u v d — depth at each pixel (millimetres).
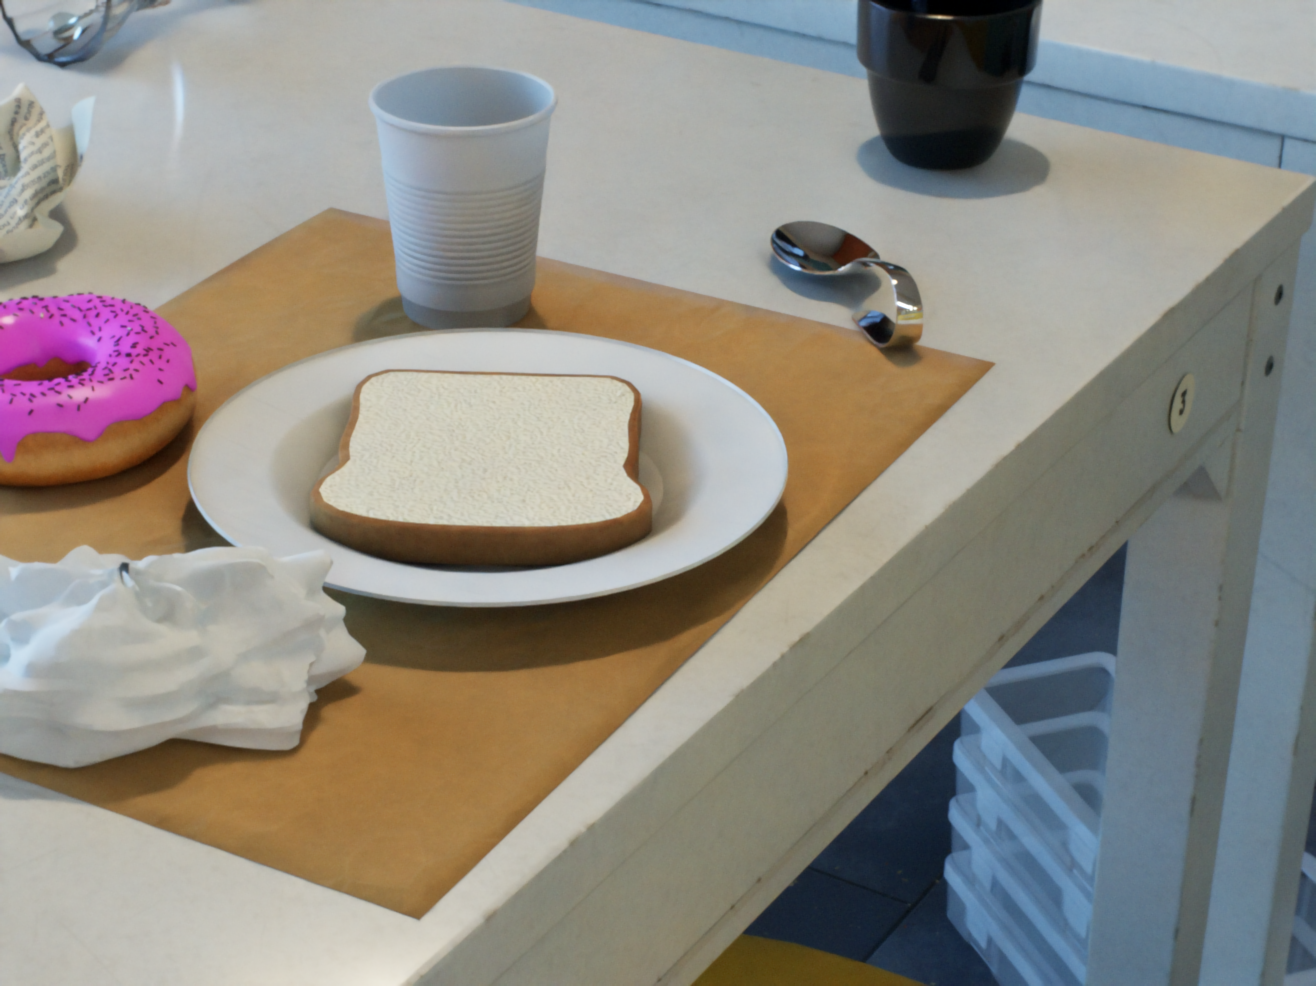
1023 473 1028
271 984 738
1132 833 1379
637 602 911
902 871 2078
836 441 1015
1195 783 1349
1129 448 1141
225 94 1318
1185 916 1392
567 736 843
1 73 1338
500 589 884
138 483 979
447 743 839
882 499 978
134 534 947
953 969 1977
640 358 1030
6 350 1009
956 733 2242
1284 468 1435
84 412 960
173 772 823
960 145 1233
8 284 1125
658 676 872
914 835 2118
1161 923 1391
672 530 922
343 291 1124
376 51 1373
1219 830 1405
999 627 1065
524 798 814
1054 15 1437
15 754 826
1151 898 1389
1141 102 1393
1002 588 1057
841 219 1197
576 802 813
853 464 999
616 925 848
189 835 796
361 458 949
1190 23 1429
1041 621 1104
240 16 1416
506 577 893
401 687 865
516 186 1065
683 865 878
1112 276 1149
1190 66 1374
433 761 830
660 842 859
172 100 1310
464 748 837
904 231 1187
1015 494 1026
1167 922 1389
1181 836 1365
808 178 1237
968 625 1037
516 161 1059
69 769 824
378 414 977
